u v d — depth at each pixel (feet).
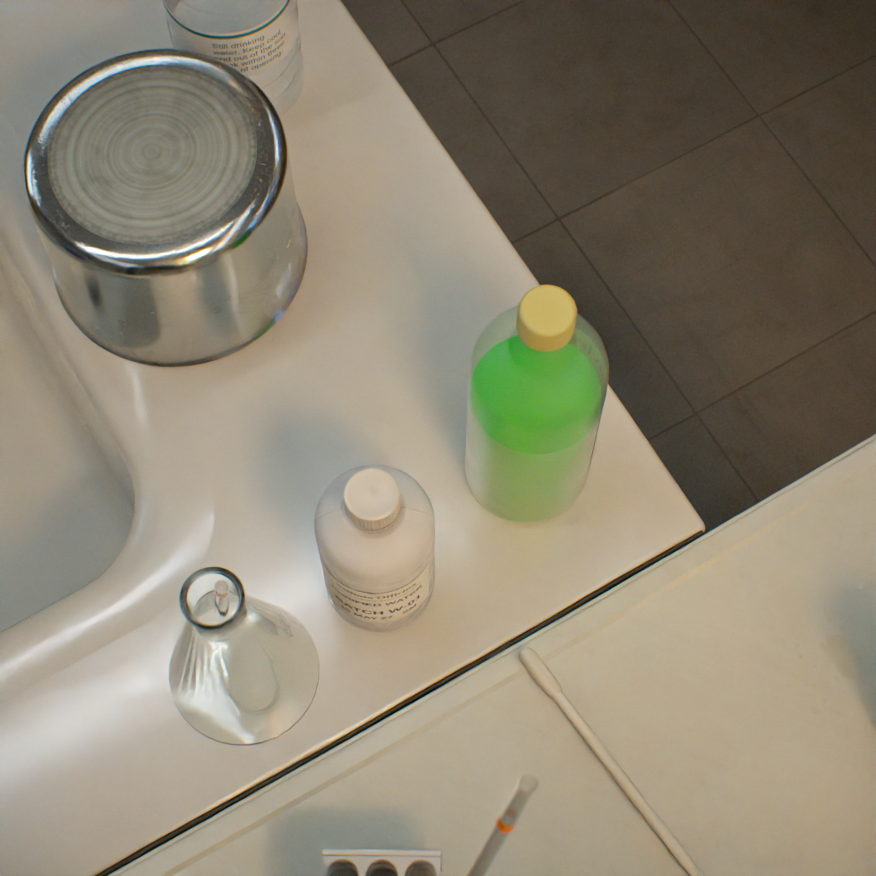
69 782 3.769
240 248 3.776
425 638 3.892
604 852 3.715
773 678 3.858
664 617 3.911
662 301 7.493
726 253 7.581
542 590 3.934
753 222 7.639
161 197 3.769
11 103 4.415
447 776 3.777
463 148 7.775
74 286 3.917
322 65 4.455
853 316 7.469
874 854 3.711
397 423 4.085
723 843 3.722
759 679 3.857
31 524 4.683
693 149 7.777
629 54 7.966
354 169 4.340
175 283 3.772
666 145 7.784
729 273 7.544
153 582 3.934
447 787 3.768
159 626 3.902
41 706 3.832
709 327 7.447
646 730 3.815
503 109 7.852
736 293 7.508
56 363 4.583
